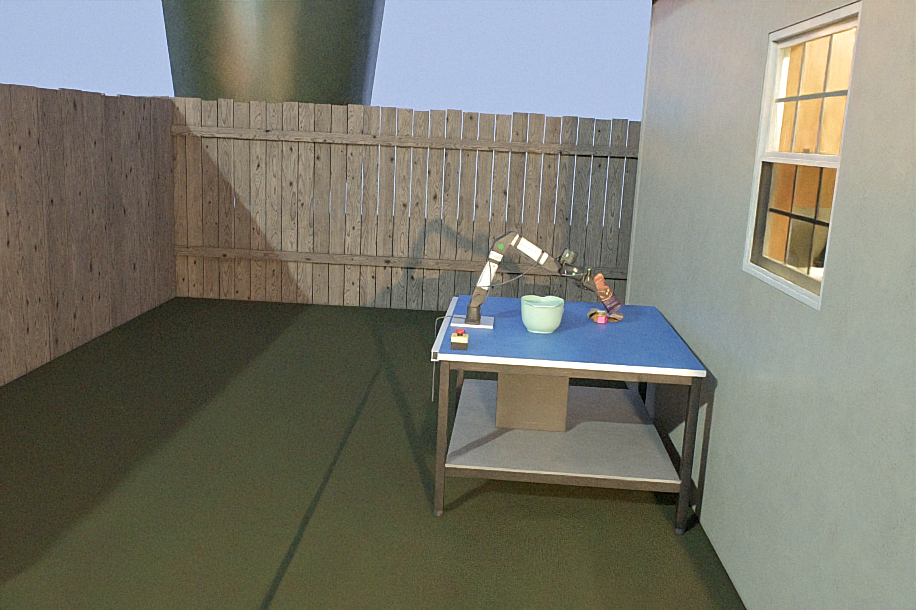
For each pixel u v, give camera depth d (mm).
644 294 5160
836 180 2414
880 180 2132
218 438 4471
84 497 3707
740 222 3288
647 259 5126
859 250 2230
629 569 3209
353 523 3474
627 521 3613
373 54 11066
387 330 7051
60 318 5824
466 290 7870
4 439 4317
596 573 3168
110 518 3525
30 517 3500
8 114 5065
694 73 4180
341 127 7619
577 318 4217
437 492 3556
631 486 3488
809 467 2483
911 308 1943
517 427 3986
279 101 9986
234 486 3892
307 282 7917
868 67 2236
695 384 3383
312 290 7946
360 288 7907
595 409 4335
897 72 2073
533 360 3401
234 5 9594
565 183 7632
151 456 4191
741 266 3251
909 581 1886
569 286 7823
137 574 3104
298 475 4049
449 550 3288
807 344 2549
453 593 2983
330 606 2865
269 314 7432
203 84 10037
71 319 5983
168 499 3727
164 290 7698
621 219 7680
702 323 3771
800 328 2611
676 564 3264
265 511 3657
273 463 4177
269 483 3943
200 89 10085
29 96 5283
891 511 1984
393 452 4258
